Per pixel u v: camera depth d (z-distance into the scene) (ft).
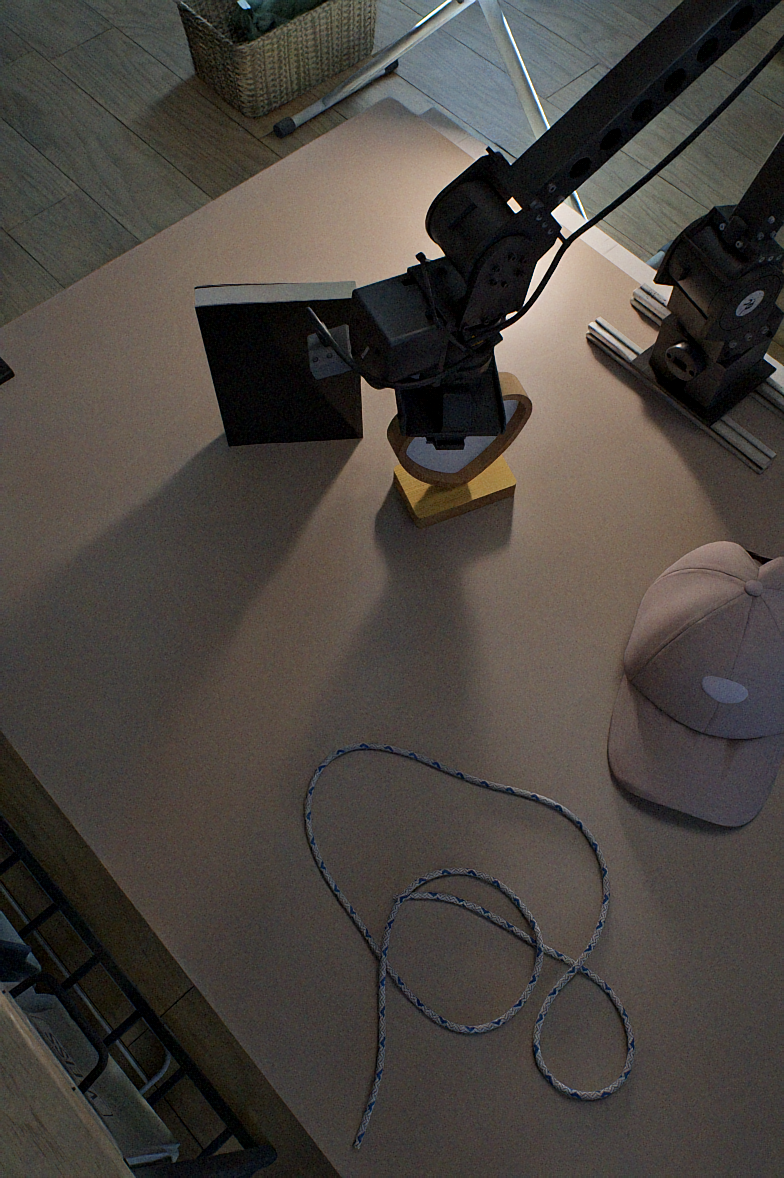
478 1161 2.588
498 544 3.399
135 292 3.885
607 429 3.612
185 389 3.680
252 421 3.457
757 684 2.846
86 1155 2.090
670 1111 2.642
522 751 3.076
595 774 3.045
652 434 3.604
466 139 4.291
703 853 2.941
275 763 3.054
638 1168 2.583
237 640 3.235
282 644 3.230
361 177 4.171
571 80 8.037
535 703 3.145
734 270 3.042
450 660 3.208
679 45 2.247
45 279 7.068
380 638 3.241
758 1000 2.764
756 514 3.458
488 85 8.004
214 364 3.183
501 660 3.210
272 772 3.042
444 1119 2.630
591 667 3.201
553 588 3.326
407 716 3.124
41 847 5.307
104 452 3.554
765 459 3.478
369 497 3.478
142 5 8.423
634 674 3.072
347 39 7.829
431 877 2.889
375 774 3.041
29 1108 2.128
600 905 2.874
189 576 3.337
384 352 2.523
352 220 4.062
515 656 3.216
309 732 3.099
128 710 3.127
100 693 3.151
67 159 7.603
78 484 3.494
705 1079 2.676
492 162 2.428
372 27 7.932
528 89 6.300
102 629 3.249
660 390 3.658
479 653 3.220
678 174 7.572
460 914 2.860
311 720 3.116
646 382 3.686
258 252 3.982
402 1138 2.610
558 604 3.299
